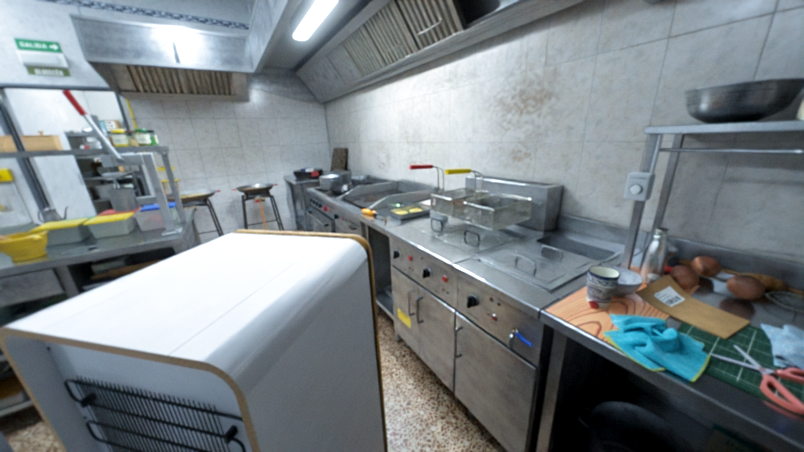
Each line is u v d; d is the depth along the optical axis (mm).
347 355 747
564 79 1394
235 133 3869
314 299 595
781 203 915
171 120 3484
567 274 1037
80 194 3761
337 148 4193
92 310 536
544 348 934
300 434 543
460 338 1270
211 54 2823
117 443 601
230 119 3802
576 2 1217
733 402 547
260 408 434
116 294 591
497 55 1682
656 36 1086
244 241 875
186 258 763
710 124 802
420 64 2169
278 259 733
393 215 1880
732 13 923
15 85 2798
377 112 3047
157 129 3435
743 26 909
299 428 539
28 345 548
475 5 1724
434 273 1361
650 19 1090
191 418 531
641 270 981
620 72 1201
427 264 1398
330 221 2603
